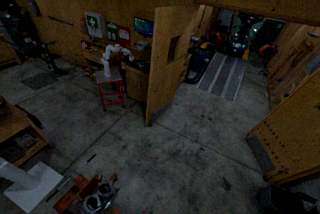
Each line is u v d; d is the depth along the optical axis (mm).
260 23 6513
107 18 2819
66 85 3634
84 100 3303
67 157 2305
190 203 2010
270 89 4449
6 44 3658
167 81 2482
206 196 2096
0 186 1928
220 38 5632
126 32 2796
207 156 2574
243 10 1789
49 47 4523
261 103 3924
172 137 2798
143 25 2460
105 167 2251
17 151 2050
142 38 2710
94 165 2256
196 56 4393
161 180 2195
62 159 2274
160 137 2770
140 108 3298
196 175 2305
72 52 4097
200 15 4226
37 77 3740
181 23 1835
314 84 1807
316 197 1838
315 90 1791
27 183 1782
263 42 6878
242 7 1776
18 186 1939
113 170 2230
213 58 4969
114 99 3433
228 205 2040
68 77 3892
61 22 3530
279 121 2236
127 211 1871
